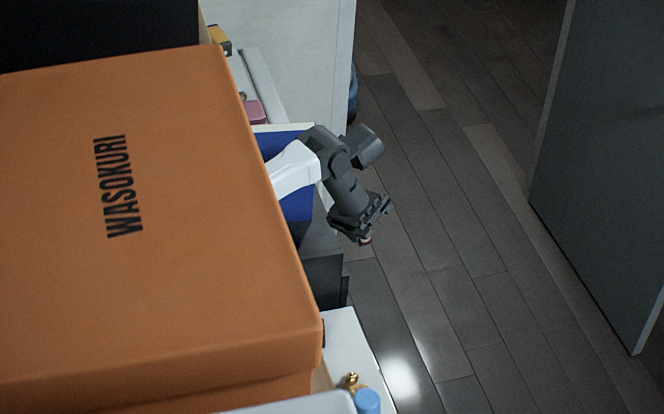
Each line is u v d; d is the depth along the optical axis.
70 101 0.660
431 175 3.483
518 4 4.492
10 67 0.771
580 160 2.988
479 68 4.037
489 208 3.365
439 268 3.130
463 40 4.200
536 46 4.209
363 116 3.729
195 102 0.665
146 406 0.526
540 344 2.900
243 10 2.505
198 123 0.648
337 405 0.479
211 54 0.712
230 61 2.477
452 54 4.106
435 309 2.993
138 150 0.623
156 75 0.688
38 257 0.544
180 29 0.797
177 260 0.550
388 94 3.849
